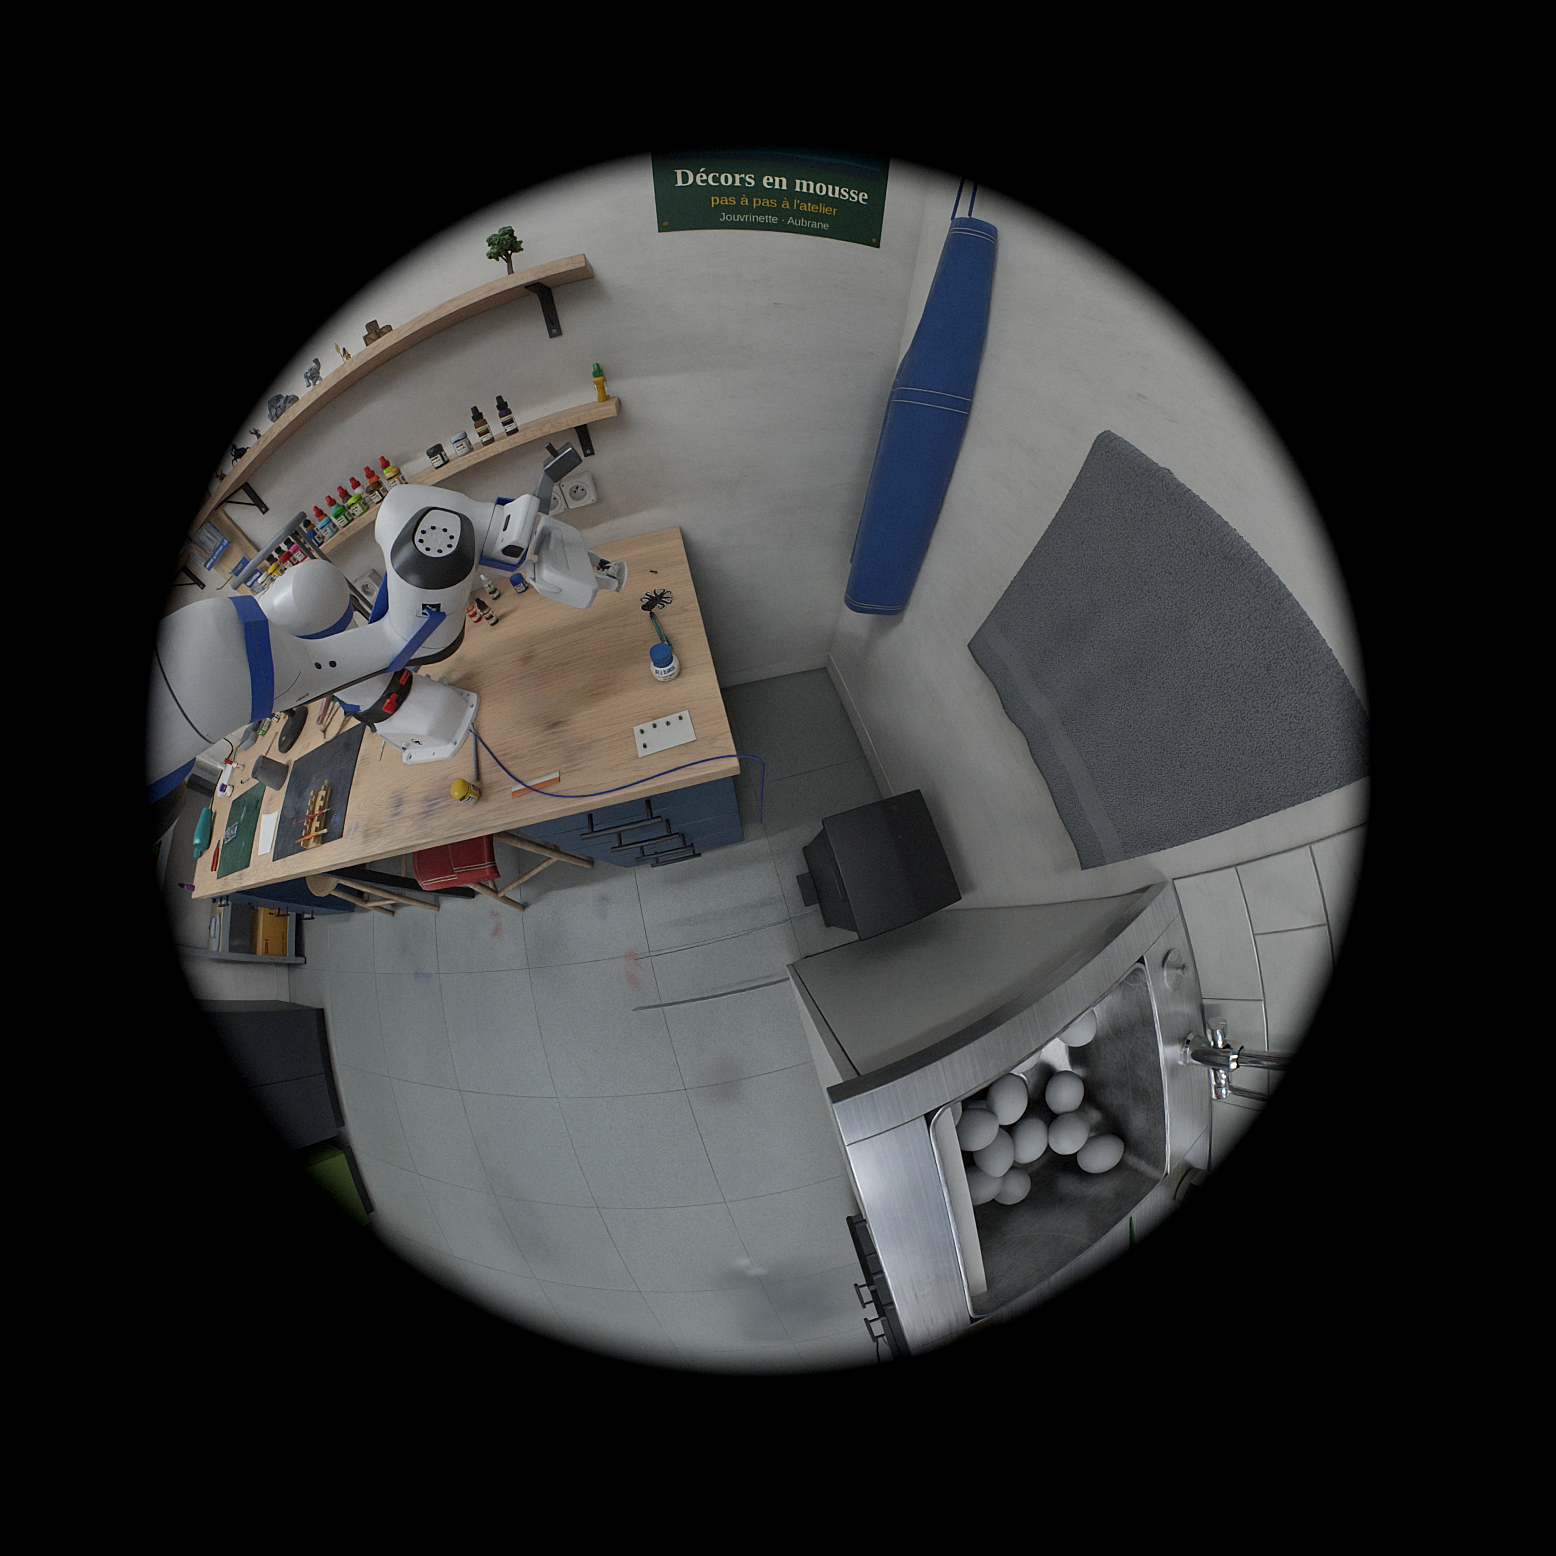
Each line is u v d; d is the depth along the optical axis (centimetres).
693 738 48.9
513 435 36.5
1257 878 14.5
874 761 124.7
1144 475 16.5
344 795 43.7
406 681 41.0
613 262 20.4
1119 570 24.5
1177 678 21.3
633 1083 81.5
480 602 55.9
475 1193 49.2
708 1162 69.5
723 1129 75.5
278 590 15.8
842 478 72.5
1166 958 22.5
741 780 127.5
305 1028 53.8
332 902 78.4
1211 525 12.3
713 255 22.9
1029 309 16.8
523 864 112.2
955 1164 18.7
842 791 125.7
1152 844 26.9
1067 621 34.5
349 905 86.9
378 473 33.4
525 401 37.8
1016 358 24.2
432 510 20.8
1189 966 19.6
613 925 104.7
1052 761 42.8
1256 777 13.6
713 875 112.8
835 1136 73.7
